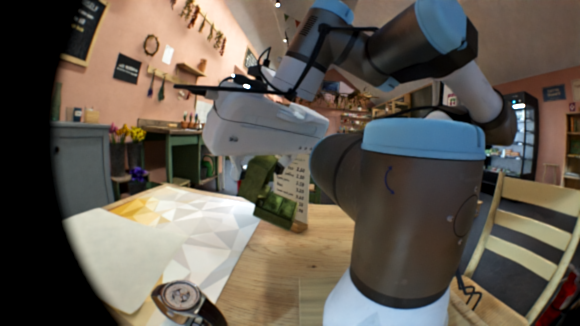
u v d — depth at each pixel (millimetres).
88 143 370
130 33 741
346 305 102
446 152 80
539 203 319
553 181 1703
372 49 199
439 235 80
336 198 162
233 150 184
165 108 1542
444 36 120
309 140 301
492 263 908
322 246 294
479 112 202
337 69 10172
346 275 127
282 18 3631
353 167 136
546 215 1370
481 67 3371
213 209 353
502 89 3162
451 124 82
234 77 161
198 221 281
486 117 203
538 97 2194
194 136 1655
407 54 164
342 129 10243
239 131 181
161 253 150
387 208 93
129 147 897
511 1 1618
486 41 2727
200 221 284
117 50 653
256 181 234
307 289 171
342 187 143
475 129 84
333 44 210
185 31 1586
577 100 1291
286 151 264
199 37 1938
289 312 137
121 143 777
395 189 91
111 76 663
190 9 1388
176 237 204
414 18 131
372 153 106
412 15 132
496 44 2574
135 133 923
